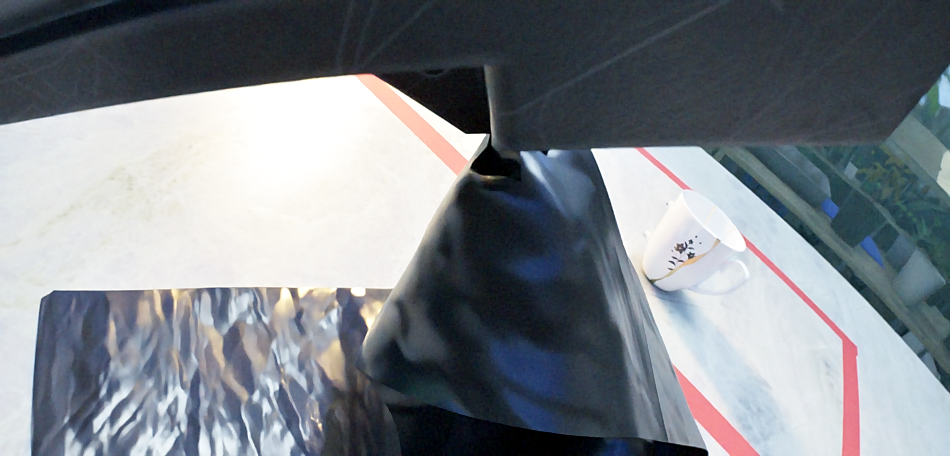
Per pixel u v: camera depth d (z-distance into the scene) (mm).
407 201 436
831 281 779
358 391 257
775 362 479
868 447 423
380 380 80
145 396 221
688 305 493
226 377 248
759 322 533
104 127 351
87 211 289
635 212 611
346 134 478
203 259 303
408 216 420
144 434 207
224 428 227
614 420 74
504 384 71
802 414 423
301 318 298
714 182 871
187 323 262
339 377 275
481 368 72
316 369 275
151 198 321
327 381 271
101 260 269
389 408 103
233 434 226
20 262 241
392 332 82
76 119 344
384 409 223
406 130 530
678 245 452
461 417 124
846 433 427
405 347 78
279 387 257
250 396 246
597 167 99
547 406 70
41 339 215
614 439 125
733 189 898
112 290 256
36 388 196
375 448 215
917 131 754
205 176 359
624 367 81
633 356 90
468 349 73
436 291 77
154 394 224
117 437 199
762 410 404
